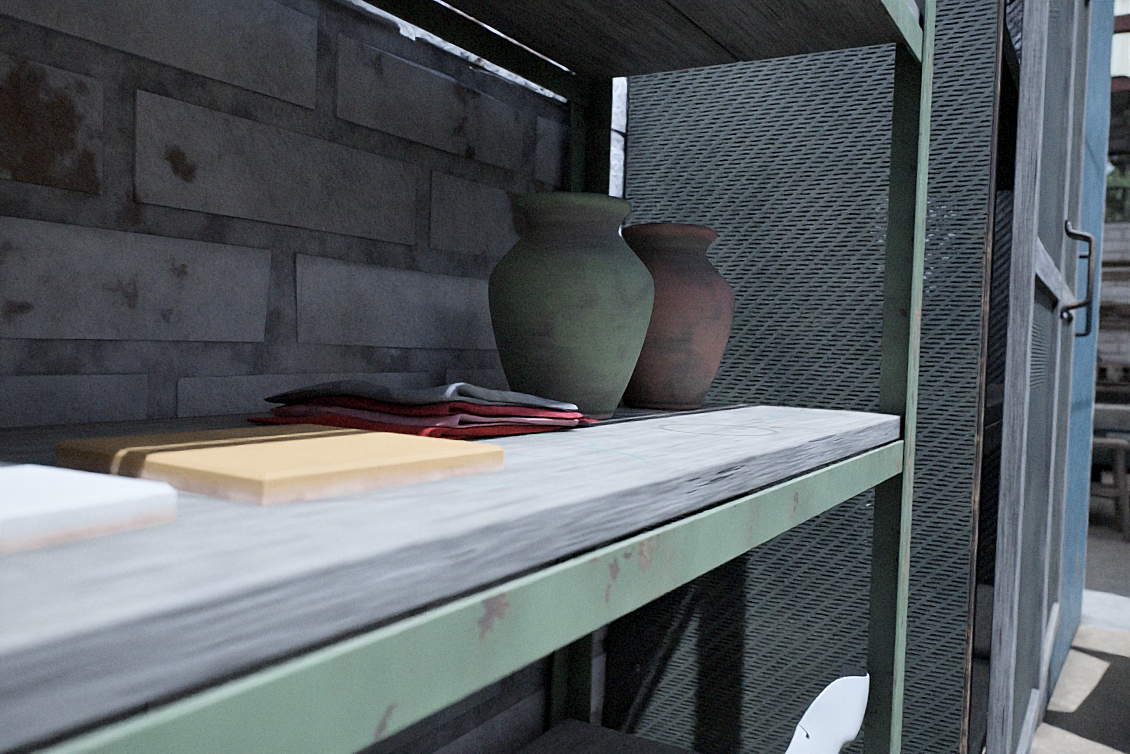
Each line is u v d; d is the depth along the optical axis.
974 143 0.974
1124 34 6.180
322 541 0.259
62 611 0.187
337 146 0.755
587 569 0.347
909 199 0.893
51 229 0.557
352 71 0.764
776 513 0.544
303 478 0.320
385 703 0.252
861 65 1.031
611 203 0.693
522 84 0.982
